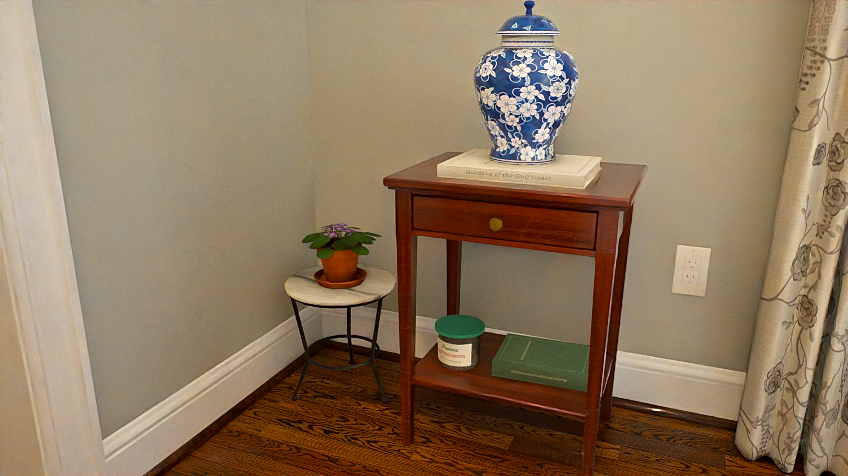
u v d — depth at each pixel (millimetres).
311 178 1766
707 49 1320
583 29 1403
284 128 1625
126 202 1194
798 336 1269
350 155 1712
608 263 1130
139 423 1277
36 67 976
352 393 1630
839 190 1154
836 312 1220
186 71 1295
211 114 1376
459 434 1459
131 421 1266
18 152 977
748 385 1348
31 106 985
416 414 1538
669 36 1341
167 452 1346
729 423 1477
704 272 1432
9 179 968
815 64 1140
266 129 1557
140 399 1281
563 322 1600
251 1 1454
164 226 1288
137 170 1209
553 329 1615
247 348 1577
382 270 1653
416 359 1771
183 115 1301
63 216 1046
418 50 1562
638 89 1391
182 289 1355
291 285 1549
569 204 1118
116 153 1161
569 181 1147
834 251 1176
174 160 1293
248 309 1572
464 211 1212
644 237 1468
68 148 1071
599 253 1131
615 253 1120
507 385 1345
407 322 1330
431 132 1605
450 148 1596
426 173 1278
